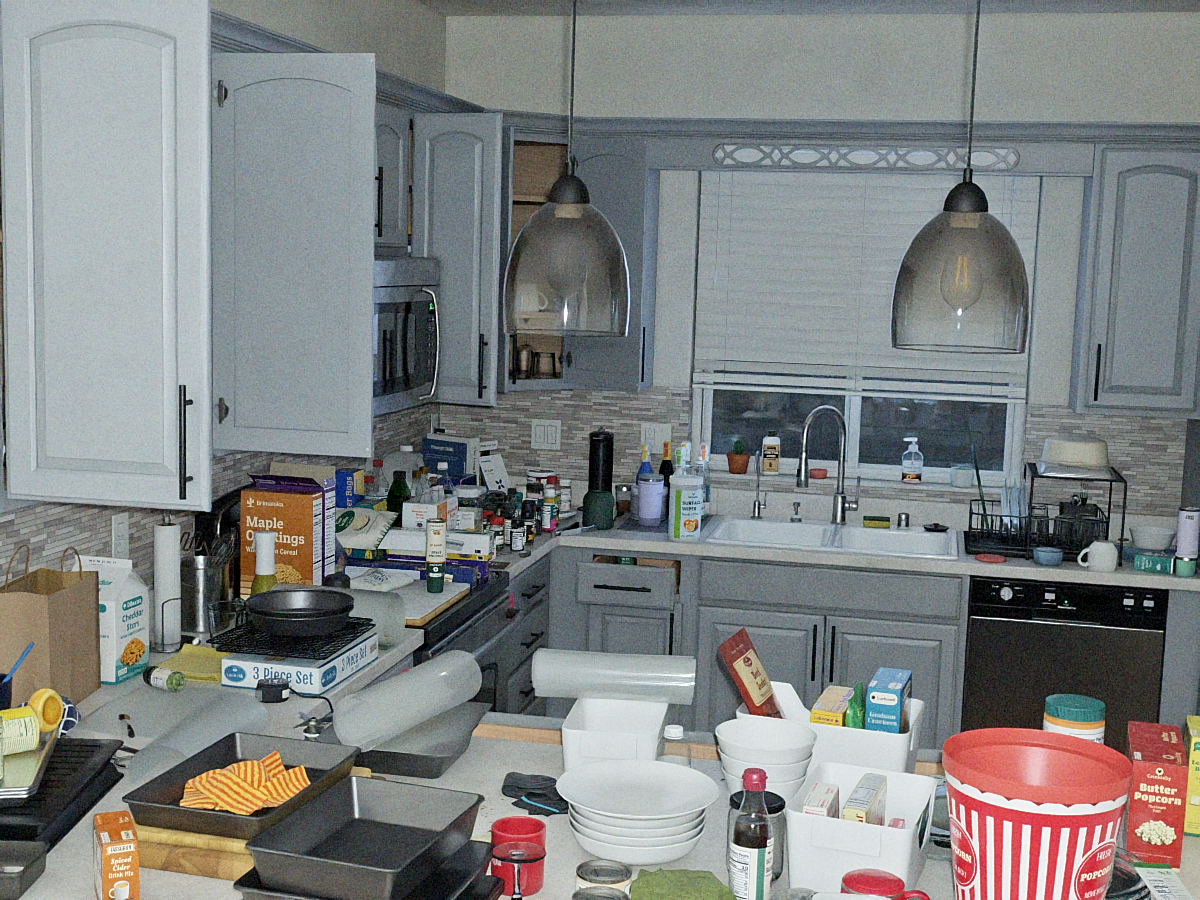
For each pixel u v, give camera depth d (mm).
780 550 5051
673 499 5136
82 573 3208
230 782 2452
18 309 2566
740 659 2811
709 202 5637
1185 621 4832
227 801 2426
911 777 2416
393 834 2257
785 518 5620
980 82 5357
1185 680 4853
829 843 2218
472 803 2262
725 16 5520
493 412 5875
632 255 5181
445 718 2868
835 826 2212
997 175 5102
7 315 2571
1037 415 5440
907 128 5114
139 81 2481
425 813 2284
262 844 2080
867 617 5048
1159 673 4847
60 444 2583
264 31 3436
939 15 5361
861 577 5017
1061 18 5276
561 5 5421
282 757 2649
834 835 2214
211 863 2280
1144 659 4851
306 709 3136
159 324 2525
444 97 4705
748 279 5624
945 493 5541
